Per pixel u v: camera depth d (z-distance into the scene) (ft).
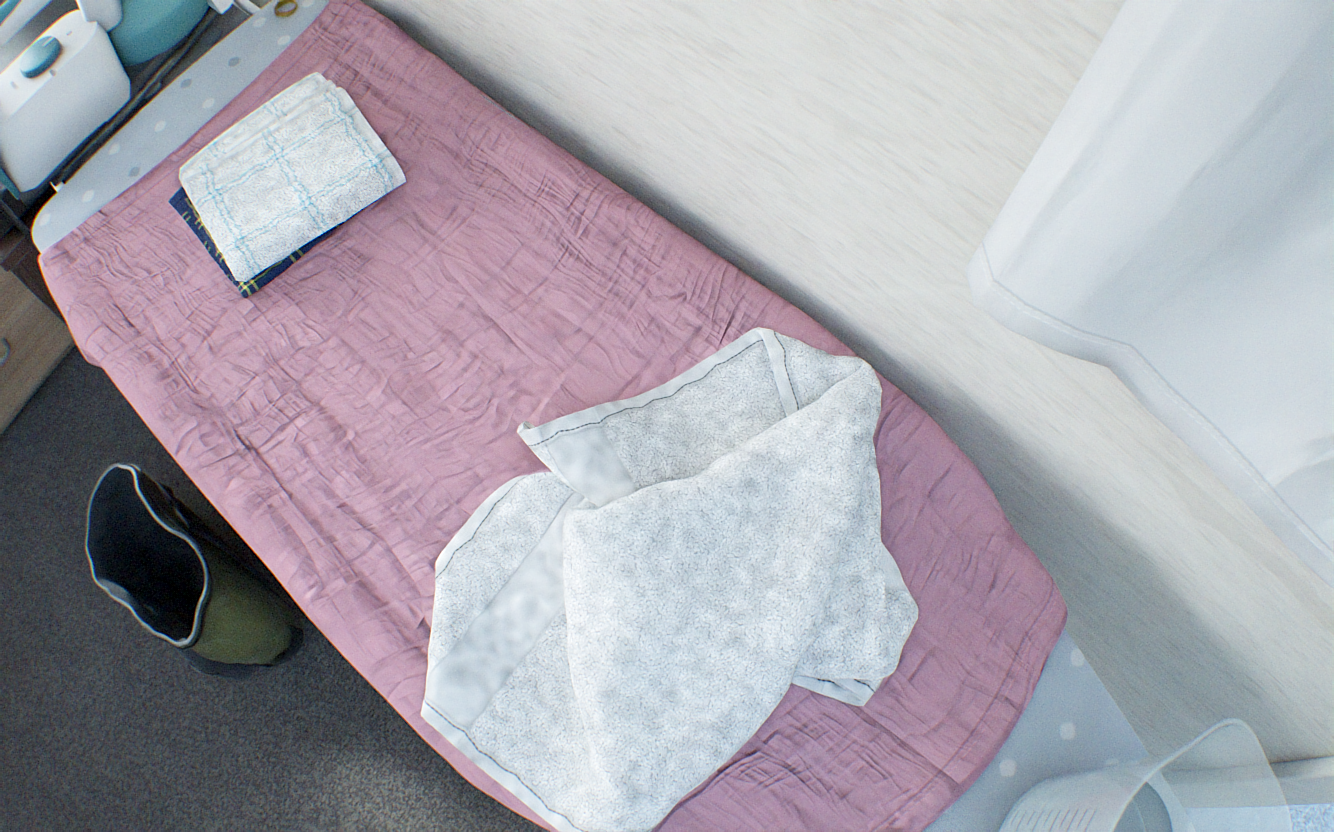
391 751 4.130
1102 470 1.624
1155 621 1.871
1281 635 1.531
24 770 3.821
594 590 1.480
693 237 2.069
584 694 1.448
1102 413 1.503
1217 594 1.613
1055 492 1.803
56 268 1.756
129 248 1.812
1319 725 1.626
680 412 1.712
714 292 1.840
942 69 1.185
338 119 1.881
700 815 1.485
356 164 1.836
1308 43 0.556
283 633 3.826
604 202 1.898
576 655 1.477
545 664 1.554
